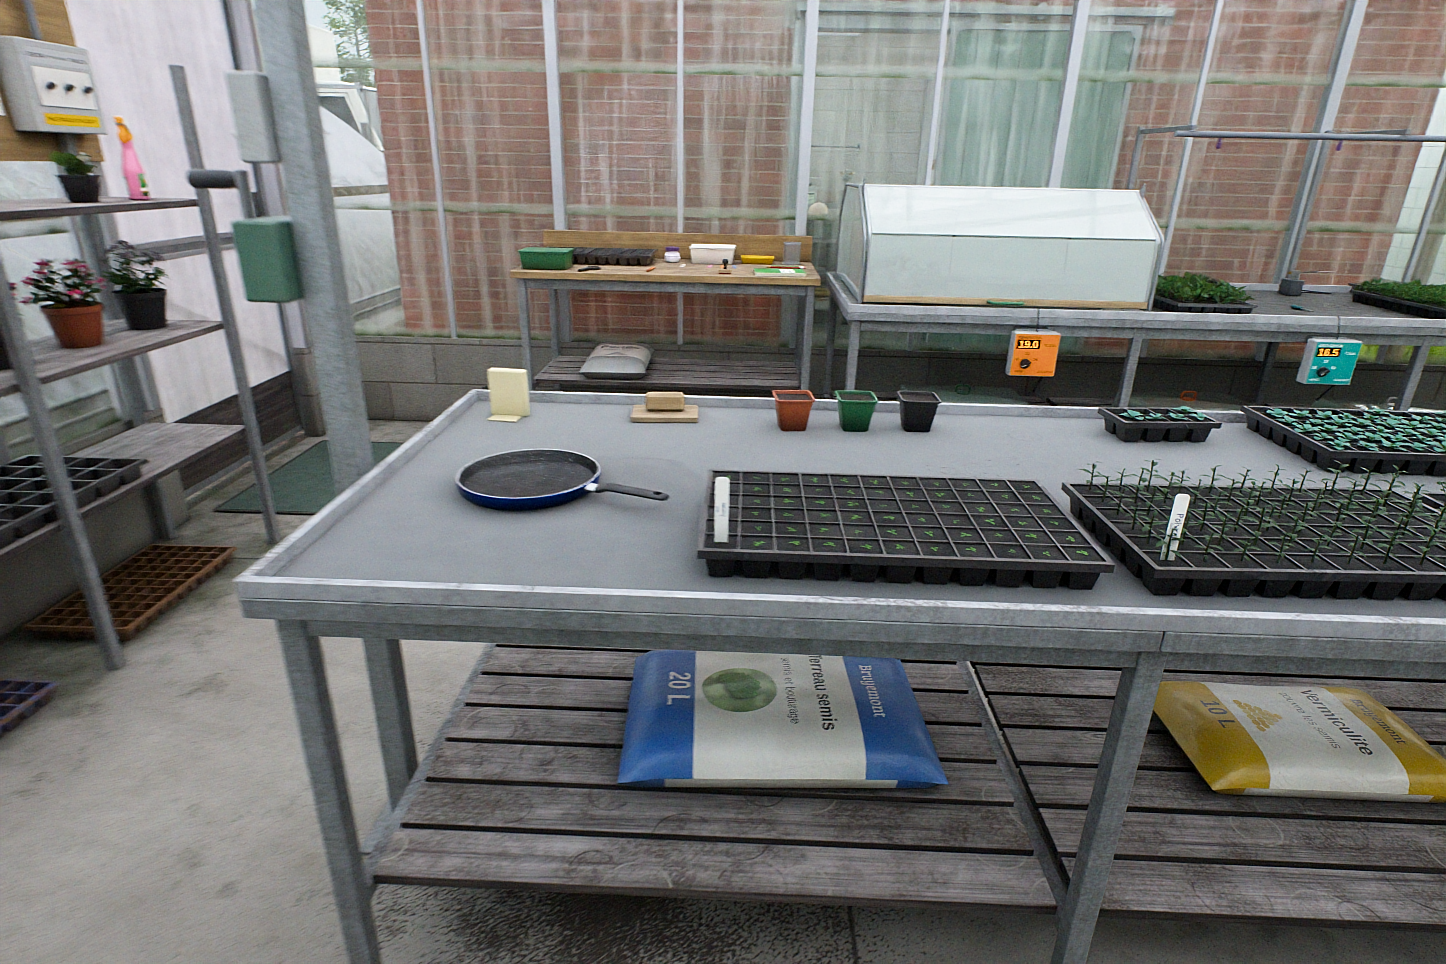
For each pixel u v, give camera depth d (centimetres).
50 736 191.7
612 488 125.1
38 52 225.4
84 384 410.6
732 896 124.3
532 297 519.7
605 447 152.5
